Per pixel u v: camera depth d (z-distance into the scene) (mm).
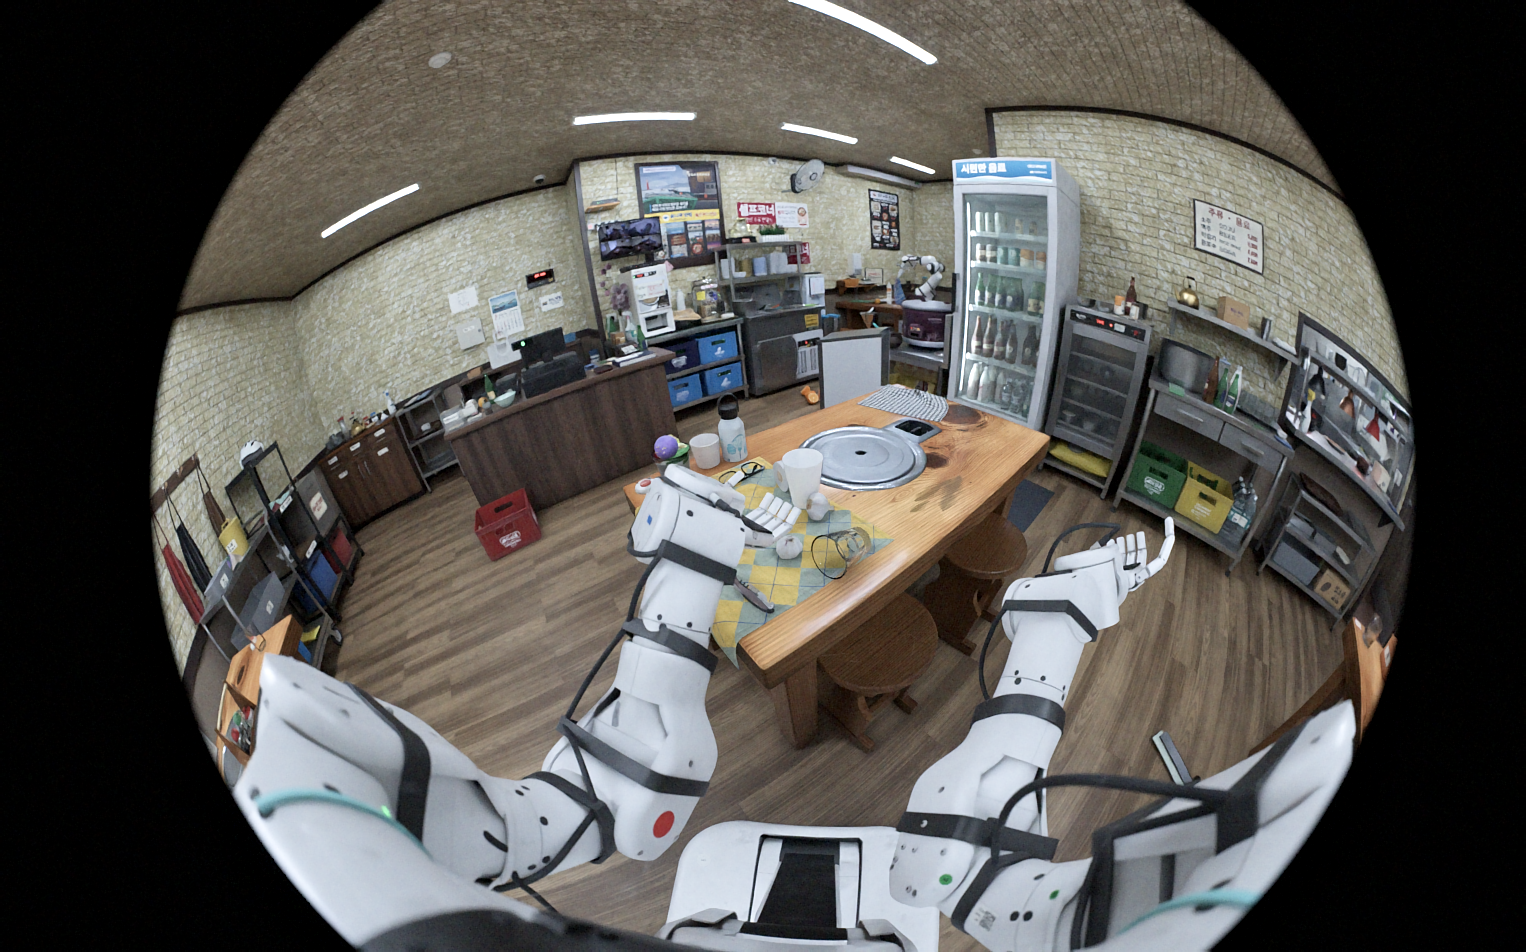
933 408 1348
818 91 1627
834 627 631
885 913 375
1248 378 1021
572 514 2216
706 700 1189
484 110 878
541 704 1132
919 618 918
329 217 726
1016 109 1386
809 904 303
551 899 508
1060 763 797
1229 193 580
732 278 3212
